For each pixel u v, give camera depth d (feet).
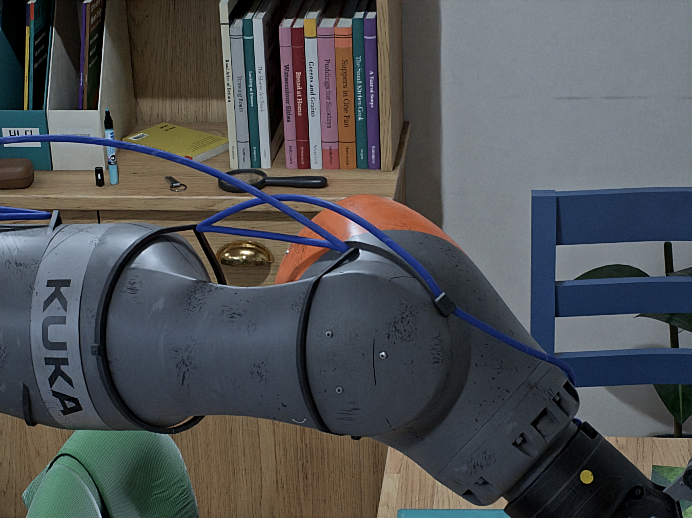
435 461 3.224
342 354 3.050
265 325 3.098
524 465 3.170
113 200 9.162
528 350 3.190
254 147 9.420
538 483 3.189
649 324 10.597
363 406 3.076
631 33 9.834
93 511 5.873
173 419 3.383
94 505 5.903
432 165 10.312
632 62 9.906
